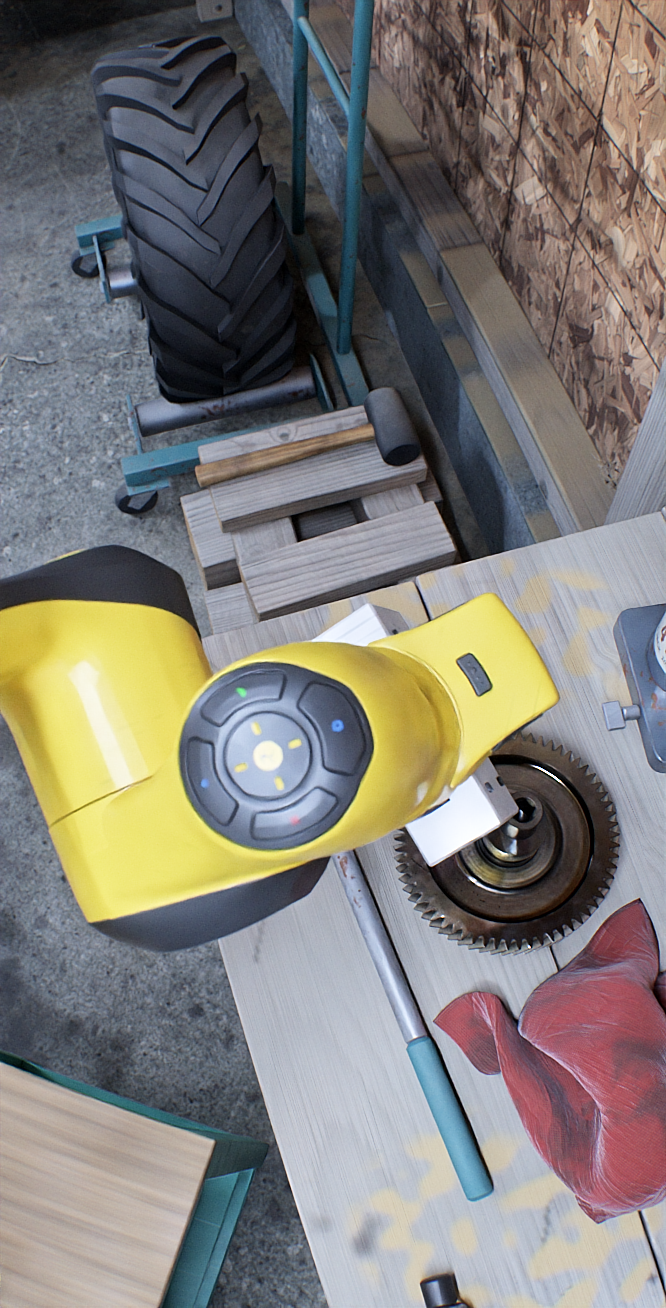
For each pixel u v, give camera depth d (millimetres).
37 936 1653
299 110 1775
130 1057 1574
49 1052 1578
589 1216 682
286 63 2262
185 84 1466
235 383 1737
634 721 835
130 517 1957
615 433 1533
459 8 1535
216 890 452
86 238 2089
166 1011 1603
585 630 868
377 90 1997
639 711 820
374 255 2072
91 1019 1599
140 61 1500
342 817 406
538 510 1673
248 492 1651
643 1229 678
